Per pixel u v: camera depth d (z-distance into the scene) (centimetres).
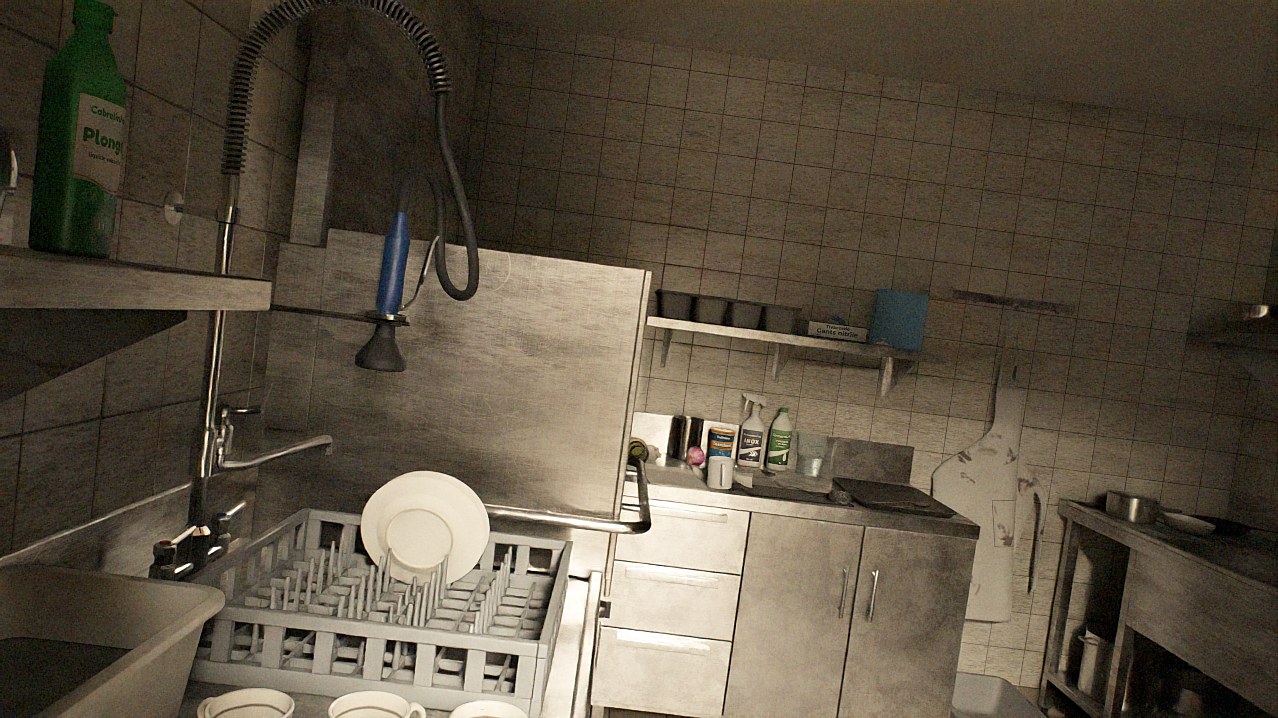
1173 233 340.5
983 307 340.6
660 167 335.0
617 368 164.9
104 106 84.8
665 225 336.2
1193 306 342.2
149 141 120.1
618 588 272.7
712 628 274.0
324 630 106.6
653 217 336.0
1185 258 341.1
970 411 342.7
